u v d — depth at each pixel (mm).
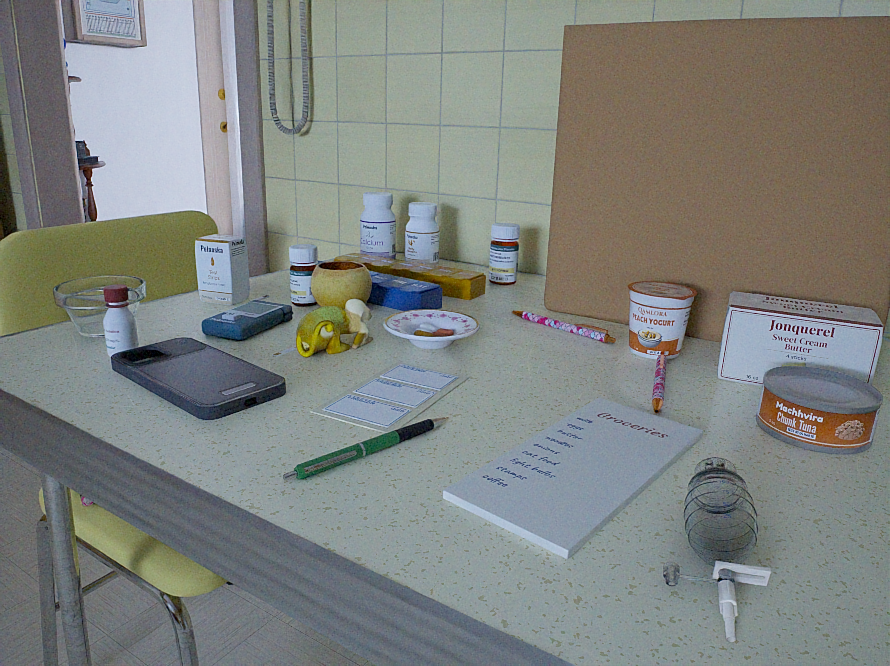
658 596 330
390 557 354
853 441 477
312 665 1218
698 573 347
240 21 1229
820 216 637
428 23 1032
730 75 647
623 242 751
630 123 714
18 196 1873
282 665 1215
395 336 712
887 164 597
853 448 480
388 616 334
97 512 877
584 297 796
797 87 620
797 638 303
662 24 670
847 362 566
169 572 776
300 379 589
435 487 423
